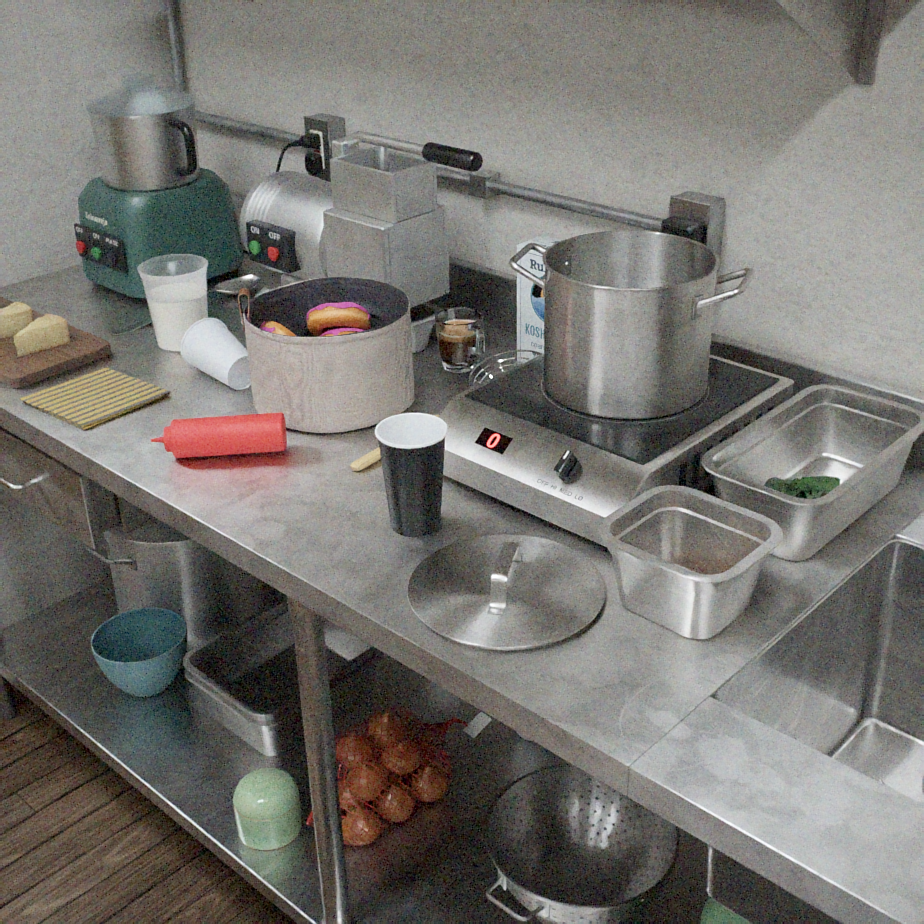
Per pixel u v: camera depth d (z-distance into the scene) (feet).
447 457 5.381
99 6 7.898
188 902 7.188
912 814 3.649
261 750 7.299
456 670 4.318
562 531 5.092
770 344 5.919
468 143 6.804
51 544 8.938
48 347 6.750
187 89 8.431
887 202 5.248
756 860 3.610
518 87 6.413
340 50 7.239
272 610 7.957
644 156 6.025
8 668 8.120
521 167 6.601
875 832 3.590
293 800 6.630
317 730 5.514
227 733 7.506
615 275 5.675
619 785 3.924
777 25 5.298
